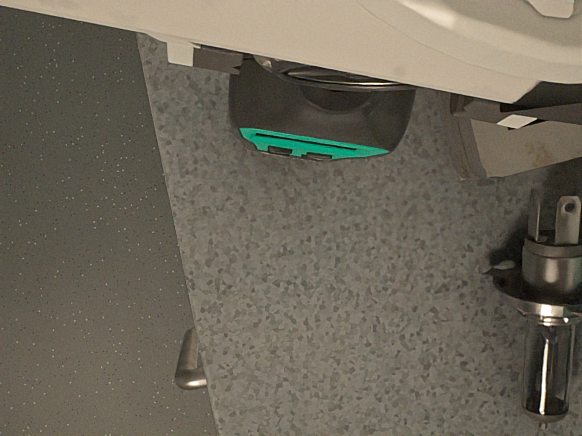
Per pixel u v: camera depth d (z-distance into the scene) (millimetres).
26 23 1219
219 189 328
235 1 109
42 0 120
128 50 1231
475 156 305
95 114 1229
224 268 329
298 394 332
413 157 334
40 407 1230
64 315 1231
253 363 330
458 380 337
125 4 116
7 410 1227
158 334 1242
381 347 334
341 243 332
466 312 336
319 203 331
